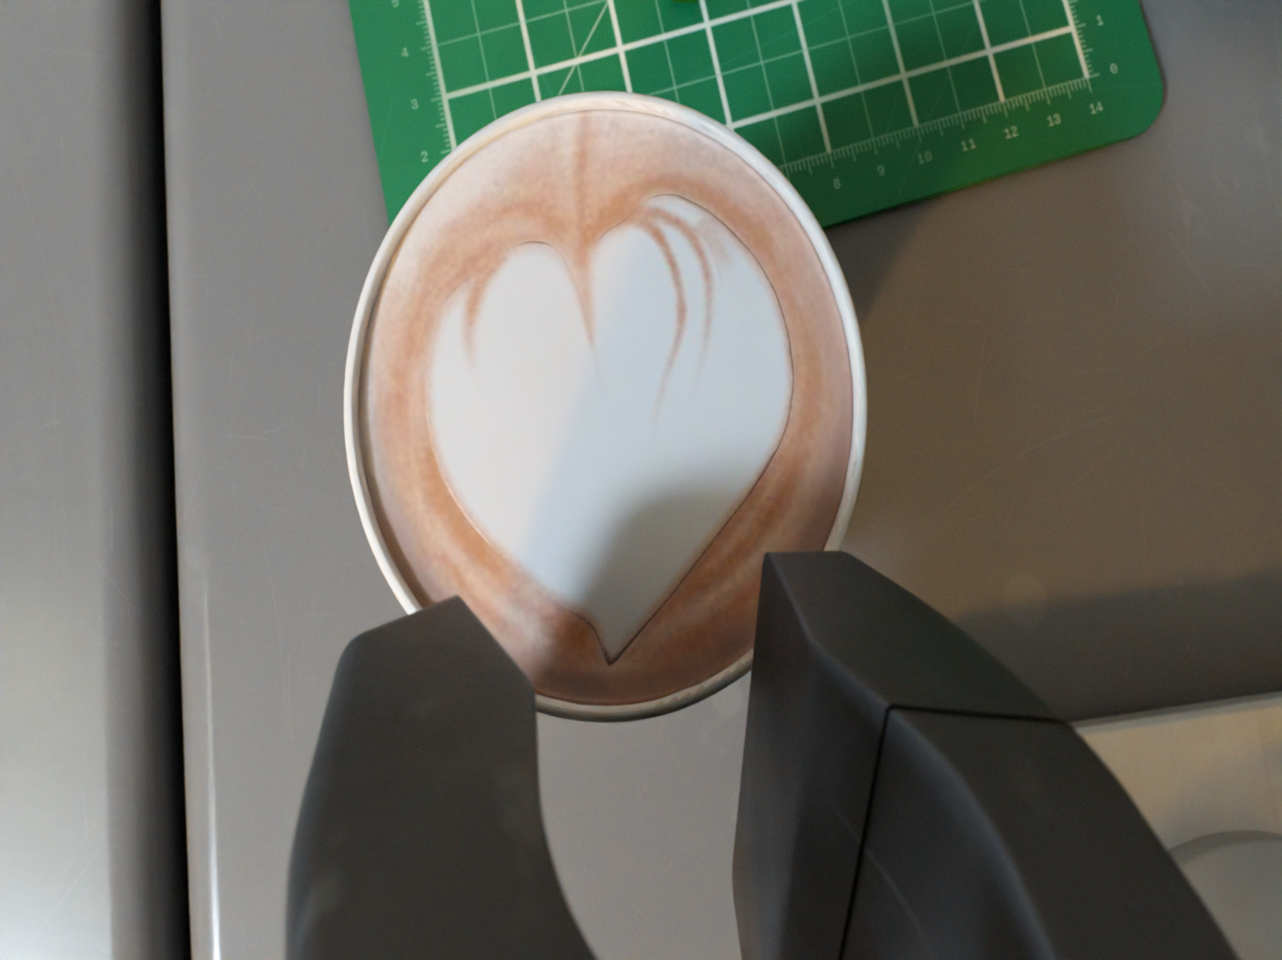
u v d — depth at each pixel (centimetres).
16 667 25.0
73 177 26.8
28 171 26.8
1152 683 25.5
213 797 24.7
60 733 24.8
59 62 27.3
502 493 16.4
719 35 27.5
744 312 17.0
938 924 10.5
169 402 27.8
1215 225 27.3
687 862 24.7
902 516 26.0
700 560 16.4
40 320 26.3
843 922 12.5
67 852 24.4
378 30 27.3
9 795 24.6
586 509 16.4
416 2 27.5
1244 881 22.1
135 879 24.5
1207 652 25.7
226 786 24.7
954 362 26.6
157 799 25.2
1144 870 9.0
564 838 24.7
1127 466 26.3
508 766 10.1
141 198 27.5
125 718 25.0
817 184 27.0
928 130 27.2
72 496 25.6
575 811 24.8
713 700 25.2
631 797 24.9
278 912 24.3
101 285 26.5
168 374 27.9
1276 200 27.4
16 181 26.8
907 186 27.0
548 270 17.0
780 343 16.9
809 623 12.4
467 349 16.8
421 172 26.8
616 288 17.0
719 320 16.9
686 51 27.4
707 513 16.5
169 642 26.4
